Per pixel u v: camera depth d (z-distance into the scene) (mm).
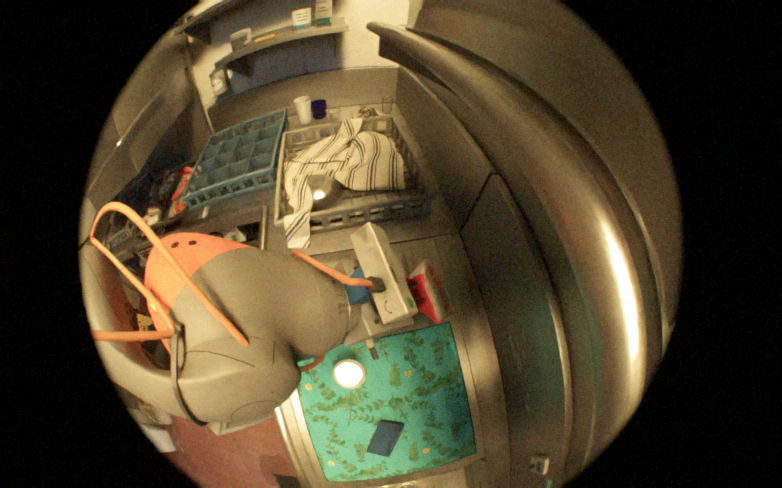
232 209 778
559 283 376
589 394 211
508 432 441
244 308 124
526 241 446
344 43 821
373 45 863
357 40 818
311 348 182
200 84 684
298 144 960
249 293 134
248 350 107
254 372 101
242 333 113
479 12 67
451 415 498
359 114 1056
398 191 846
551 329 362
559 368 313
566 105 55
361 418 493
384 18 701
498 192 522
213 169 842
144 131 353
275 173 814
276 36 568
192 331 94
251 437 942
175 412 59
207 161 852
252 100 948
